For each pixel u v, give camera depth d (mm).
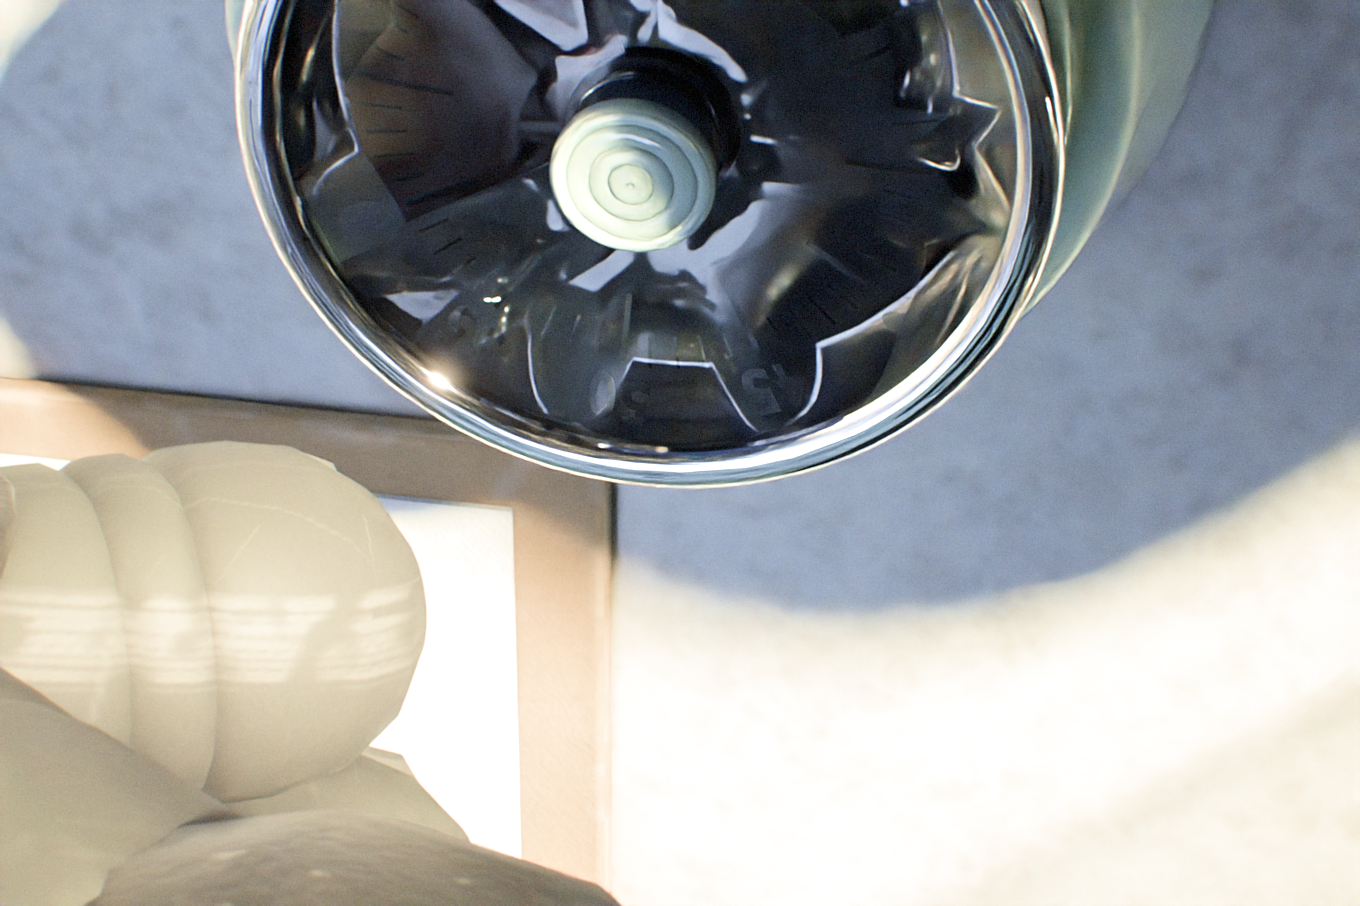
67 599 115
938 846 268
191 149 238
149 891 60
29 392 251
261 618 118
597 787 266
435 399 210
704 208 194
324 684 120
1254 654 251
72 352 251
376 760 139
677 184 193
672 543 253
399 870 61
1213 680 253
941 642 255
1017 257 197
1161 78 210
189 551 118
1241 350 234
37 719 67
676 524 252
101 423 251
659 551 254
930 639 255
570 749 263
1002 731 259
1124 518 245
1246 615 249
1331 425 237
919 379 204
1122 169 208
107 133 238
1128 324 235
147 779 67
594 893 64
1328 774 257
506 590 254
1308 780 257
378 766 138
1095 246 231
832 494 248
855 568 252
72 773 64
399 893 60
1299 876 264
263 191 203
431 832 65
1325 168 225
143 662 116
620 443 211
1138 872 266
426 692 261
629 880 275
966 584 251
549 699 261
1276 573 246
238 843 61
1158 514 244
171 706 117
